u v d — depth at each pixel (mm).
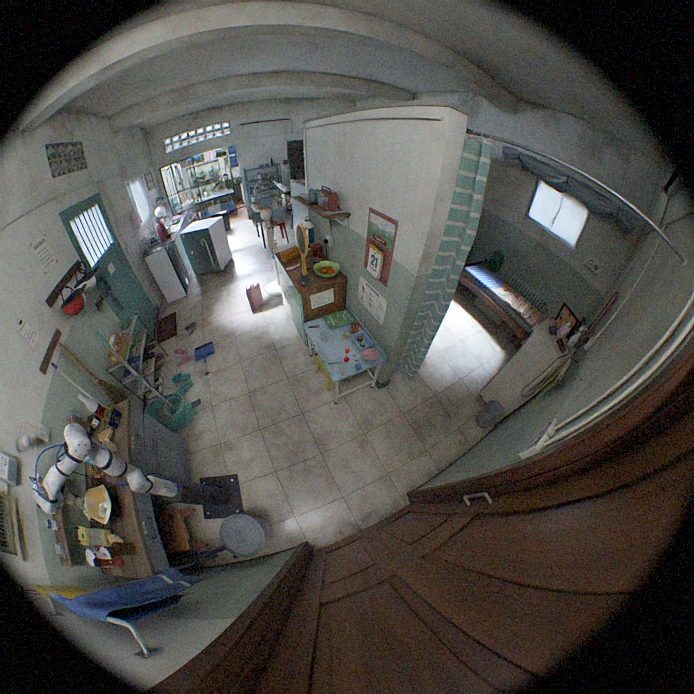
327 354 1741
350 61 1133
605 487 141
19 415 303
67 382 793
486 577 215
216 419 1848
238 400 1978
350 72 1504
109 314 1505
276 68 1238
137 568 437
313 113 3363
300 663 113
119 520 578
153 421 1263
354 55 960
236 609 296
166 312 2803
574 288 1721
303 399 2001
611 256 1016
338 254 1824
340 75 1640
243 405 1949
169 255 2402
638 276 373
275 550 1188
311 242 2102
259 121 3090
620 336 385
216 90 1308
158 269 2437
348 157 1090
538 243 2006
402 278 1190
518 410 1464
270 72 1341
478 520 506
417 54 580
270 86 1564
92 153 761
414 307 1294
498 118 1335
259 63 1005
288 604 389
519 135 1278
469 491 735
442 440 1729
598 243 1132
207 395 1997
